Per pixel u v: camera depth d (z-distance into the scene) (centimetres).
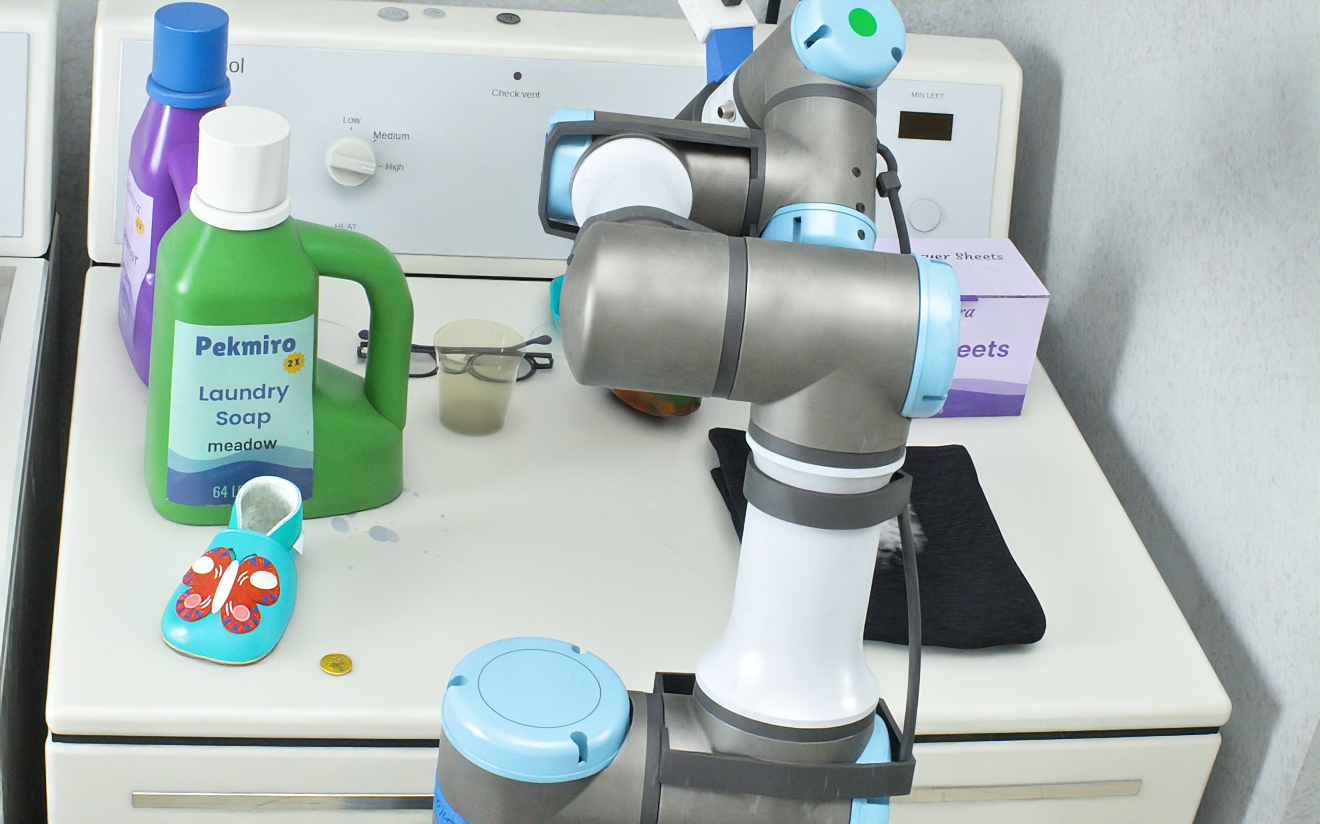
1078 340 182.7
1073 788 144.0
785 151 122.9
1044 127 191.4
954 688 140.7
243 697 130.6
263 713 129.9
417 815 135.7
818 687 107.1
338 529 146.3
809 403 102.9
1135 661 145.6
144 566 139.9
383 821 135.5
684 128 123.1
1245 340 153.4
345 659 134.7
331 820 134.8
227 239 136.8
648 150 119.1
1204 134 160.8
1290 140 147.8
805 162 122.7
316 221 174.3
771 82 127.2
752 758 107.2
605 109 177.3
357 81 172.9
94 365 159.0
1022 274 167.7
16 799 144.4
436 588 142.4
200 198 137.5
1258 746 148.7
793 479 104.5
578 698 108.6
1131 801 145.9
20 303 164.7
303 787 133.1
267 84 171.5
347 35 172.4
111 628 134.1
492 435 158.5
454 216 176.4
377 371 146.8
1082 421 181.3
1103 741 142.9
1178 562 162.5
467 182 176.1
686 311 101.1
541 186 121.4
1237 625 152.7
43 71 168.4
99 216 170.9
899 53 126.3
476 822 108.0
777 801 107.7
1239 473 153.5
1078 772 143.6
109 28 168.4
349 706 131.3
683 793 107.7
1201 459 159.5
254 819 133.8
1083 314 181.9
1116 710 141.3
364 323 169.2
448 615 140.2
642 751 108.1
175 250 138.2
